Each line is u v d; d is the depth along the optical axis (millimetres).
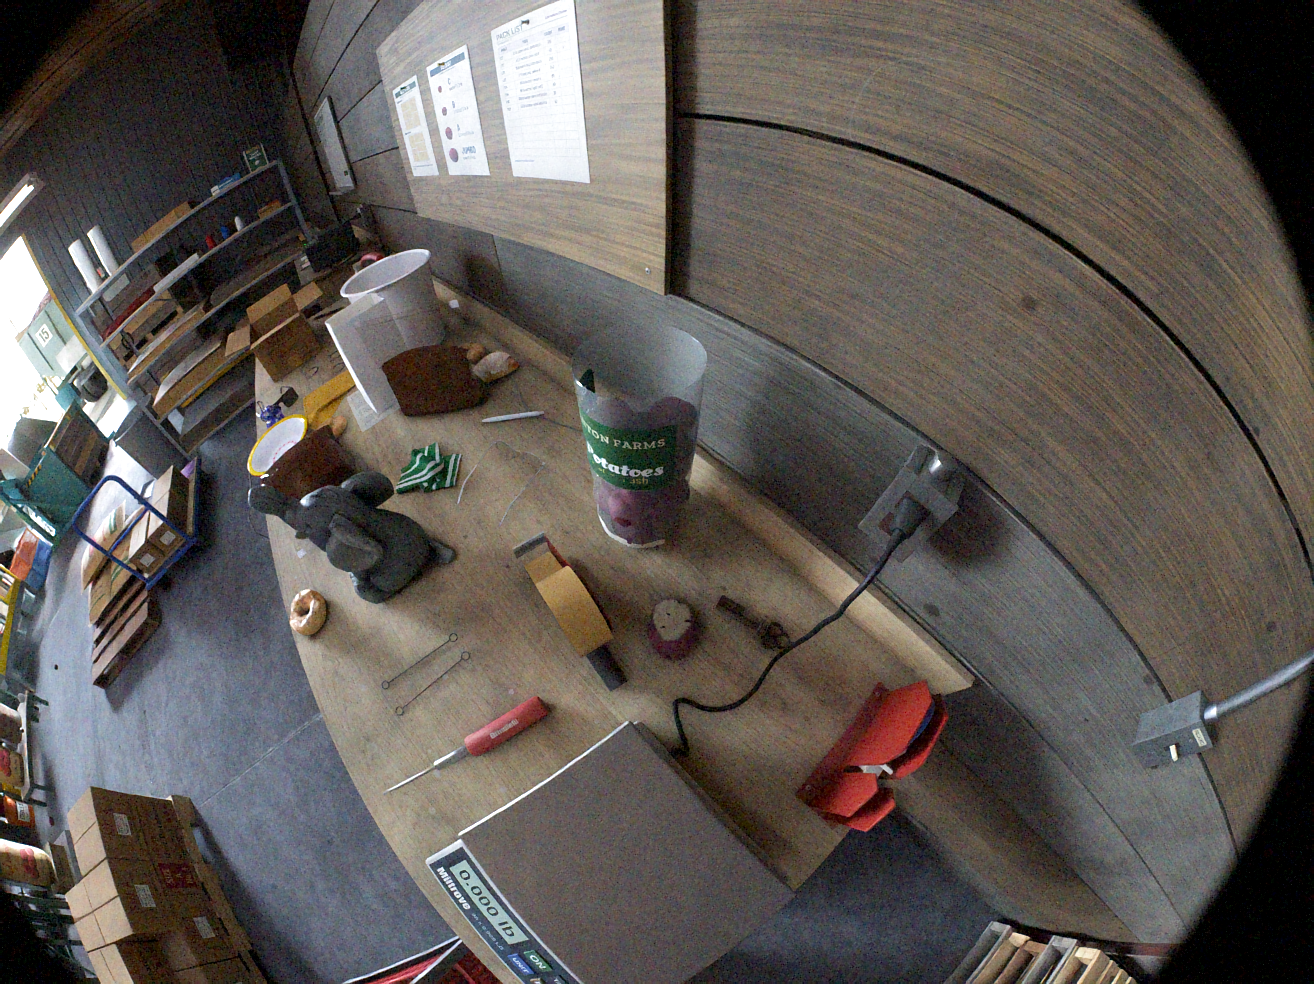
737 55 212
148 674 1219
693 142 322
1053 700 283
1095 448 176
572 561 660
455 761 465
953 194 179
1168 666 116
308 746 1161
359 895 818
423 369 778
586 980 221
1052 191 110
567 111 374
